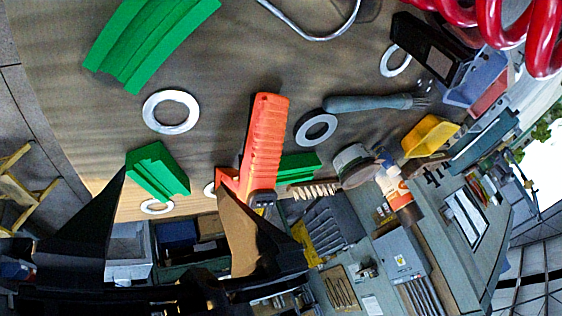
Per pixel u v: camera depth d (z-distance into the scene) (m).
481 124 0.667
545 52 0.056
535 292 3.086
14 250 0.942
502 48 0.099
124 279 1.240
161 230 1.849
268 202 0.232
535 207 3.162
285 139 0.326
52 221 1.485
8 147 0.746
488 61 0.314
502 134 0.663
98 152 0.207
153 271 1.491
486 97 0.468
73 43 0.110
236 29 0.163
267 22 0.167
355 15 0.175
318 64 0.226
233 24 0.158
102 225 0.069
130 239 2.432
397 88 0.311
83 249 0.055
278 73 0.219
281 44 0.190
